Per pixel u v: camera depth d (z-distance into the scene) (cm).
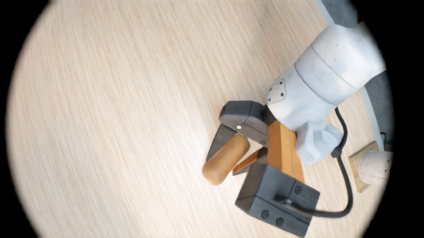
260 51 42.8
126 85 42.4
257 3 43.4
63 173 41.3
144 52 42.7
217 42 42.9
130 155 41.6
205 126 41.9
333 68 14.2
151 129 41.9
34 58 42.8
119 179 41.3
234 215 40.9
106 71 42.5
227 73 42.5
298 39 43.0
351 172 41.4
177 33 43.0
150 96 42.2
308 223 14.2
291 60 42.7
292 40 42.9
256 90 42.3
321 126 19.2
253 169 16.3
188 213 40.9
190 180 41.3
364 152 40.1
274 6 43.4
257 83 42.4
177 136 41.8
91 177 41.3
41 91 42.3
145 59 42.7
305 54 16.8
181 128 41.9
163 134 41.8
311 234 40.6
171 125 41.9
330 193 41.1
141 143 41.7
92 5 43.4
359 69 13.0
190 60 42.6
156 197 41.1
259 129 24.2
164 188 41.2
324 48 14.5
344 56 13.2
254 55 42.7
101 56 42.7
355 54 12.6
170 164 41.5
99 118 42.0
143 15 43.2
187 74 42.5
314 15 43.3
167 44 42.8
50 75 42.5
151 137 41.8
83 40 42.9
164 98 42.2
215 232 40.7
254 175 15.5
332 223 40.7
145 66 42.6
